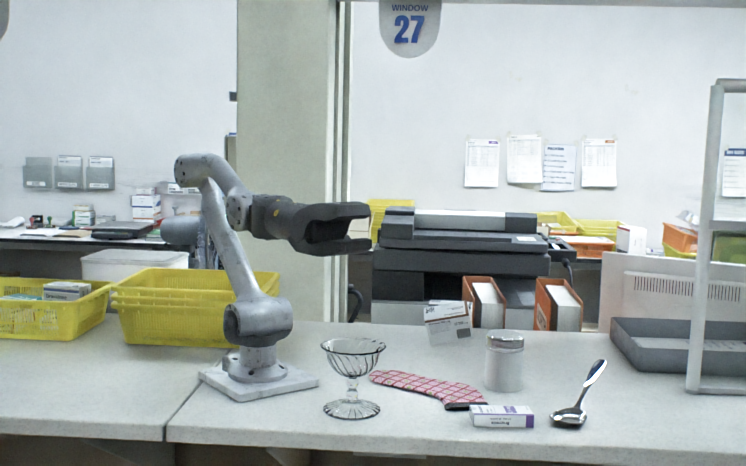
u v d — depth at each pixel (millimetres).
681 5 2189
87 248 4675
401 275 2711
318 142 2183
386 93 5054
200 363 1552
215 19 5064
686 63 4907
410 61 5017
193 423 1246
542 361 1621
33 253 5356
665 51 4905
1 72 5203
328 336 1769
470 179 5074
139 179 5238
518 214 2911
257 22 2151
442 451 1214
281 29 2149
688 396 1431
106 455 1812
